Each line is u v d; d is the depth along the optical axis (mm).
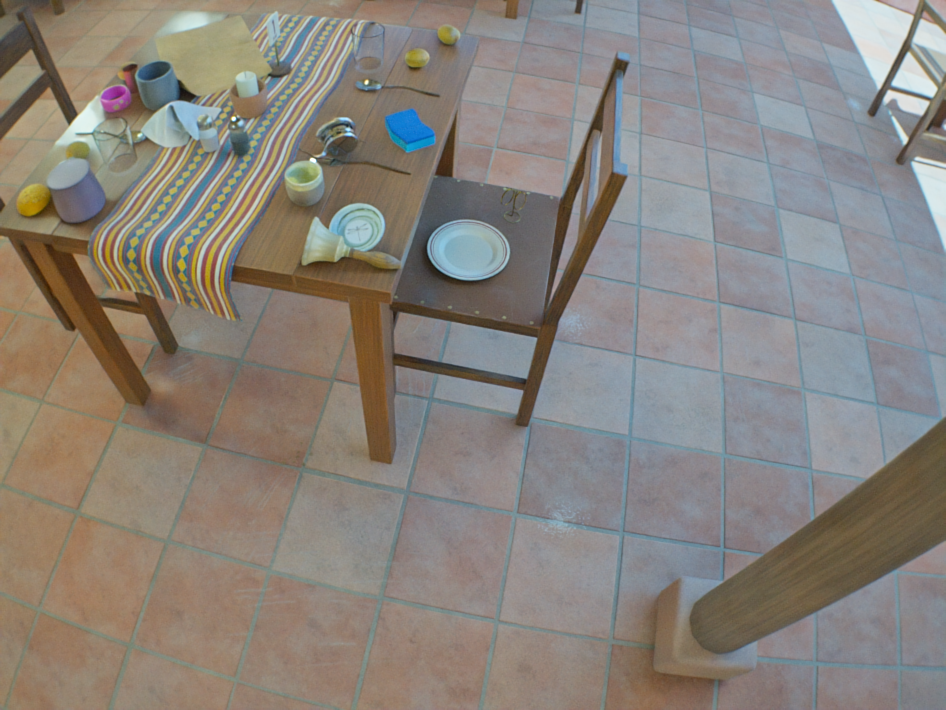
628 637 1493
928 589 1561
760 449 1798
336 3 3077
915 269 2275
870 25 3566
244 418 1764
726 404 1877
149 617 1442
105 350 1523
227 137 1284
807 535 949
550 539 1626
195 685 1364
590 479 1724
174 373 1830
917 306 2162
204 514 1604
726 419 1849
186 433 1727
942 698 1379
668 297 2092
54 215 1146
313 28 1540
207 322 1935
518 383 1643
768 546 1633
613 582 1569
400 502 1660
